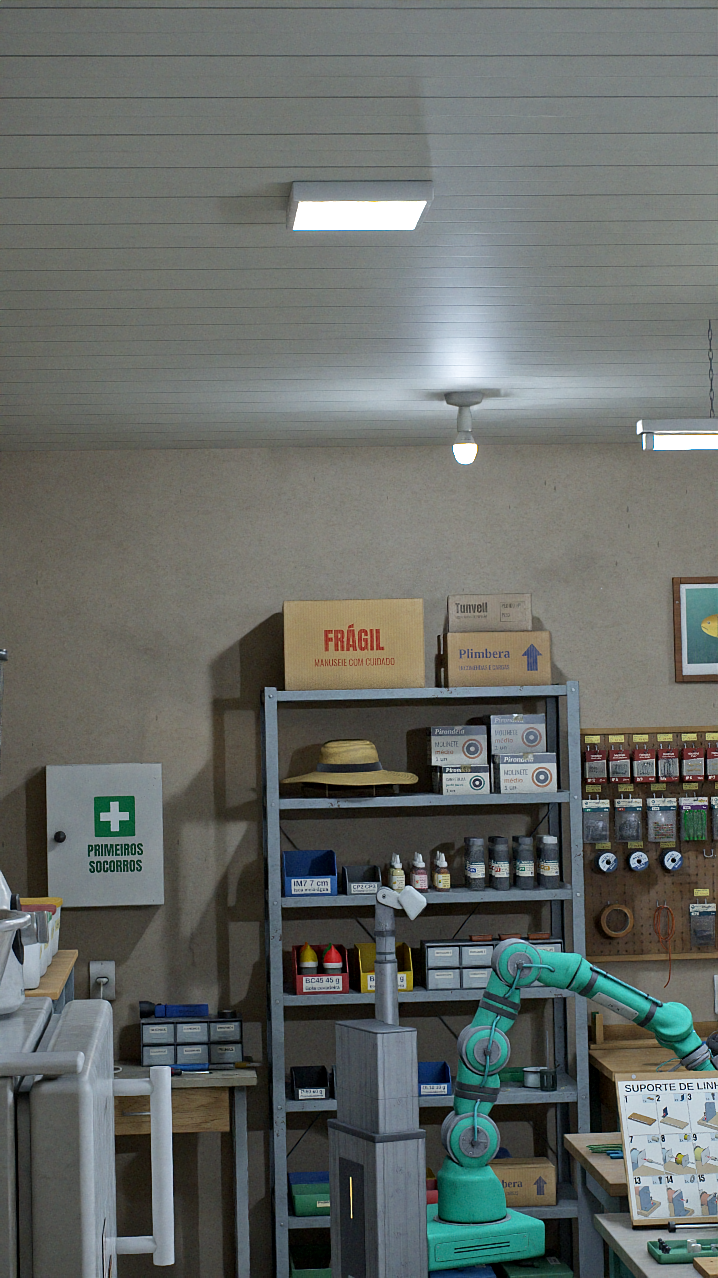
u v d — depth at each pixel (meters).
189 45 2.977
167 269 4.413
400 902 5.352
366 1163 5.075
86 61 3.037
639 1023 5.311
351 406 6.347
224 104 3.261
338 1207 5.207
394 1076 5.078
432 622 7.244
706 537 7.319
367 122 3.375
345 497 7.239
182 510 7.199
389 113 3.328
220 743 7.180
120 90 3.178
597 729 7.243
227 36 2.942
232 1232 7.125
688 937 7.243
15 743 7.133
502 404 6.375
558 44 3.009
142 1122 6.710
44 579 7.159
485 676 6.933
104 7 2.813
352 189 3.727
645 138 3.504
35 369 5.582
